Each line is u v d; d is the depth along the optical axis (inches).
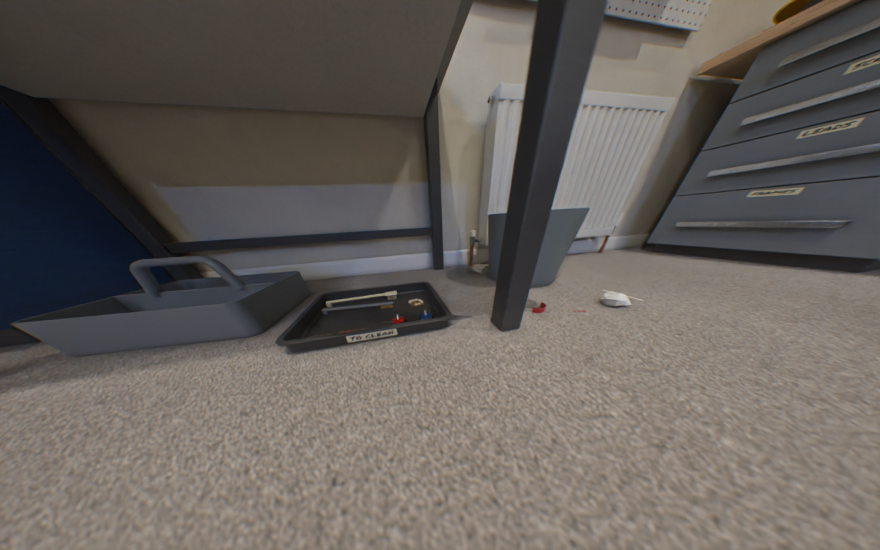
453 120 22.25
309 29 10.62
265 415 7.85
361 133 21.07
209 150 19.20
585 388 8.26
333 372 9.98
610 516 4.75
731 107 23.32
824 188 19.26
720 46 24.23
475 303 17.28
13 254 14.18
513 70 21.06
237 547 4.59
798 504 4.77
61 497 5.67
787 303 14.31
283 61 12.54
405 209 26.31
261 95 15.56
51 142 15.48
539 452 6.11
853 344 9.92
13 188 14.67
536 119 6.94
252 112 18.48
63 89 13.83
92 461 6.55
